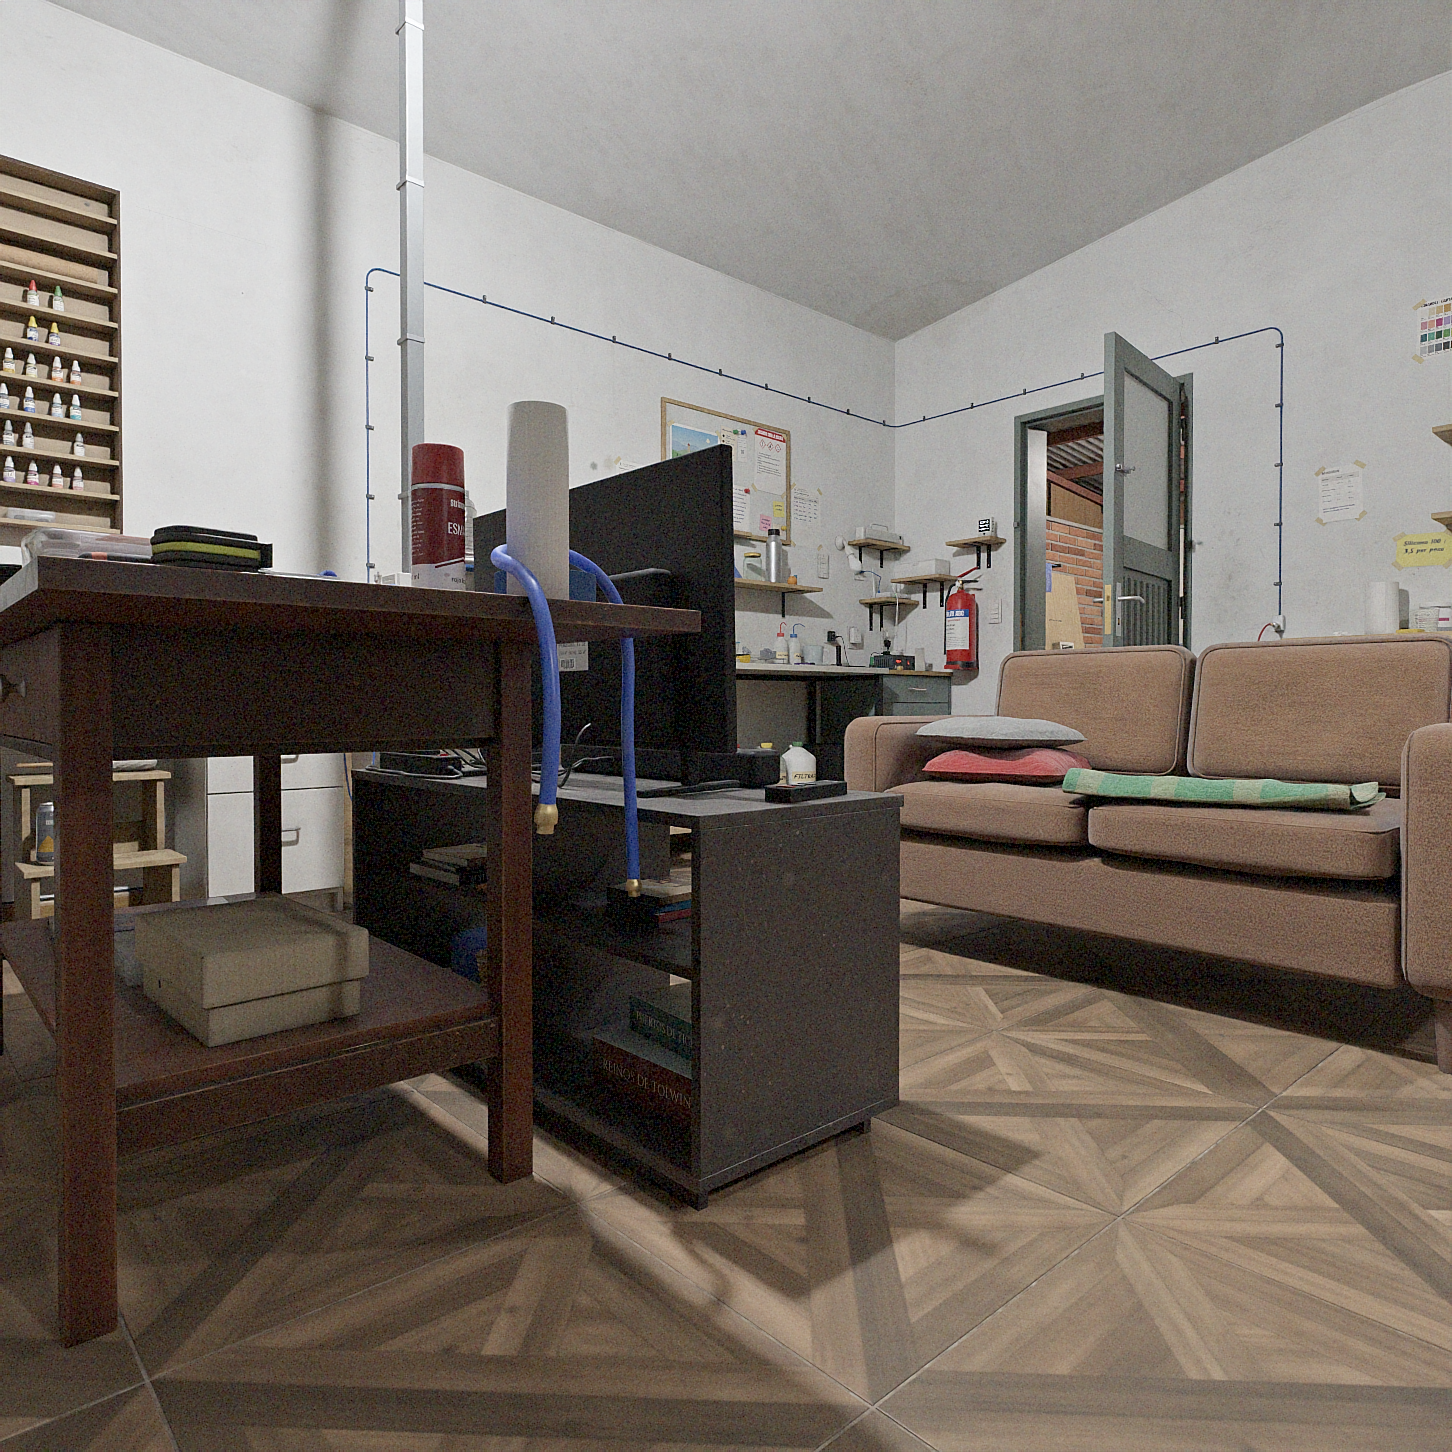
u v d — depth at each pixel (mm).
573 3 2890
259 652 1067
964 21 3086
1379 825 1706
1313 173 3787
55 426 2743
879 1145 1381
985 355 4892
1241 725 2303
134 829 2814
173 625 997
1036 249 4482
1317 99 3604
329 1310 1006
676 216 3992
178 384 2961
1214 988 2141
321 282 3245
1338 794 1756
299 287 3198
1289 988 2141
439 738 1246
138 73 2881
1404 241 3568
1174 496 4110
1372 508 3651
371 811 1984
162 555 749
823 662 4950
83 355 2732
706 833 1164
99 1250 961
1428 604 3425
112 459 2843
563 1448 819
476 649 1243
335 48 2981
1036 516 4859
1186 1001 2048
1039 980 2203
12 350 2681
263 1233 1152
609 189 3779
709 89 3289
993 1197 1236
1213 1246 1124
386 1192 1248
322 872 2888
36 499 2721
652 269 4184
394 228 3412
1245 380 3980
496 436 3689
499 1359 930
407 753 1854
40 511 2728
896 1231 1156
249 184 3091
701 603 1381
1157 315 4245
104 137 2825
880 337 5231
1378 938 1680
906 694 4798
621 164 3637
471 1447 820
